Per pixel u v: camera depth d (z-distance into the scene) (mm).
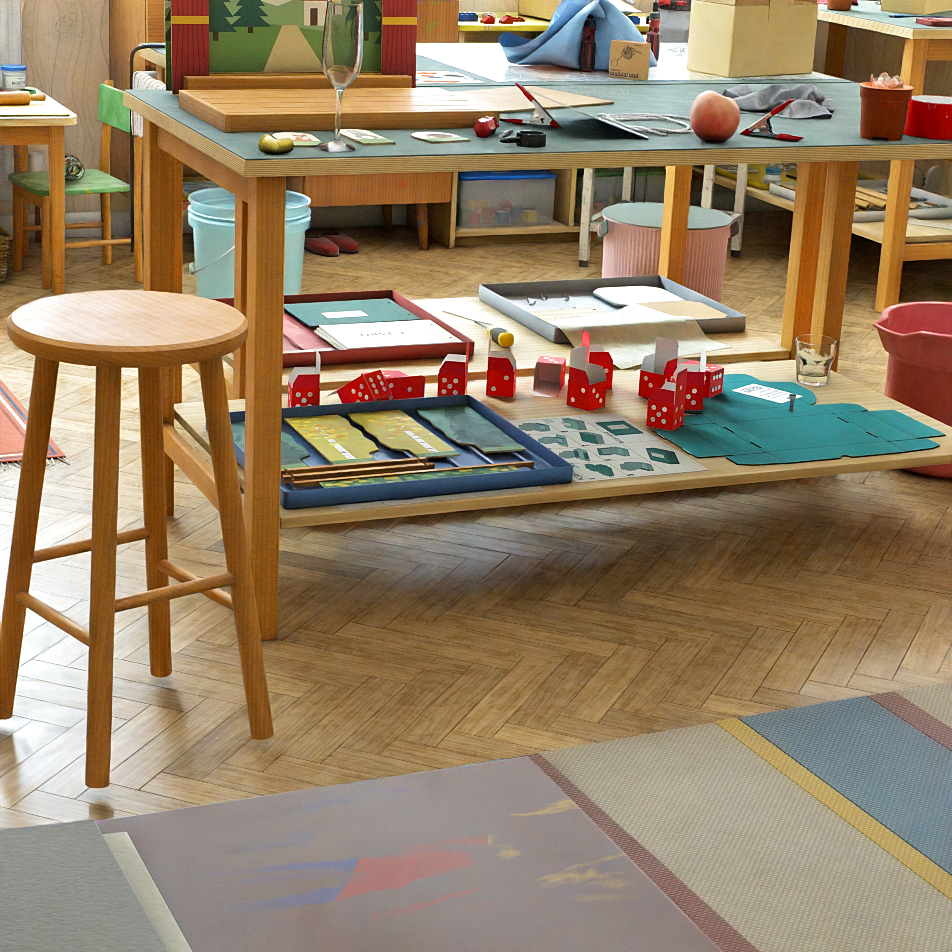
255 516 3135
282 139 2978
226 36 3485
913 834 2681
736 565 3630
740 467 3511
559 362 3917
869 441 3685
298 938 348
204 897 360
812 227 4225
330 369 3984
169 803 2679
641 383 3889
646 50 3965
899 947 2411
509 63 4135
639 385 3893
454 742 2893
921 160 6388
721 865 2578
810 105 3612
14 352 4745
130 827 382
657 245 4829
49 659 3099
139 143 5357
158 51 4057
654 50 4257
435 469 3358
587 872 374
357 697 3022
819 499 4003
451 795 401
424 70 3973
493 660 3176
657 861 2579
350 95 3392
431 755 2850
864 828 2691
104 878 350
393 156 3016
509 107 3513
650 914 361
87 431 4195
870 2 5948
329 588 3431
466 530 3736
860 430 3748
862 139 3388
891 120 3371
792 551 3712
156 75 4068
